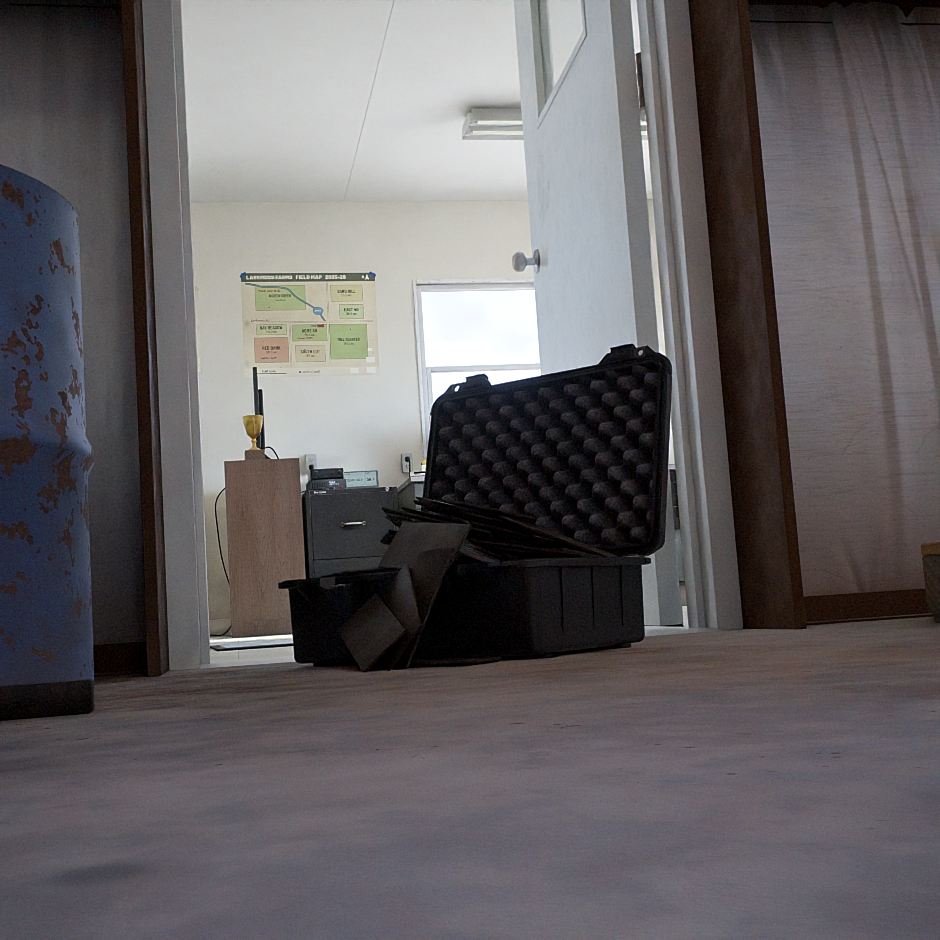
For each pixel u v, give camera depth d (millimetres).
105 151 2163
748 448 2223
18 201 1438
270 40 5203
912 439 2363
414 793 506
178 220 2184
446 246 7356
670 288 2391
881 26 2476
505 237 7427
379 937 286
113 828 469
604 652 1677
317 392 7120
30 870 397
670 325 2394
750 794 450
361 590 1763
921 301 2394
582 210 2851
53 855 421
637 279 2493
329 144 6388
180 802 526
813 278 2374
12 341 1406
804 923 275
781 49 2432
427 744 685
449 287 7361
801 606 2075
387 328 7236
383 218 7309
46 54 2174
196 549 2178
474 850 380
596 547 1912
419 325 7302
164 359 2151
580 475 1971
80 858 412
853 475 2341
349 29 5151
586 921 288
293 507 5751
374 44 5301
